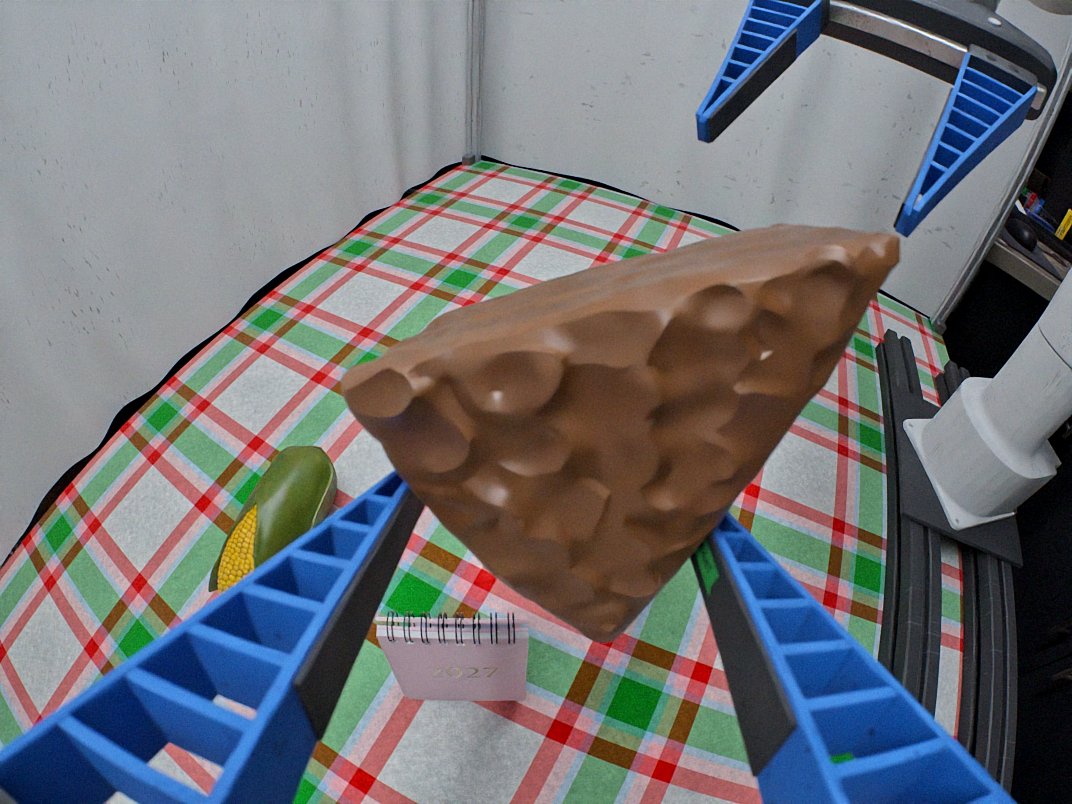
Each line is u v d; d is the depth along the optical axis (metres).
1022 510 0.720
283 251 0.554
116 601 0.272
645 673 0.292
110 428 0.721
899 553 0.336
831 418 0.459
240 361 0.457
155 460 0.365
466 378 0.080
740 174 0.668
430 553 0.343
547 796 0.233
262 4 0.332
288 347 0.475
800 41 0.131
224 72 0.348
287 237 0.547
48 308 0.281
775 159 0.613
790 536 0.366
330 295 0.537
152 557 0.304
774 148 0.602
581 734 0.262
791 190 0.641
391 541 0.087
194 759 0.211
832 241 0.068
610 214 0.710
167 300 0.410
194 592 0.293
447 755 0.247
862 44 0.139
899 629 0.279
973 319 0.642
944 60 0.112
